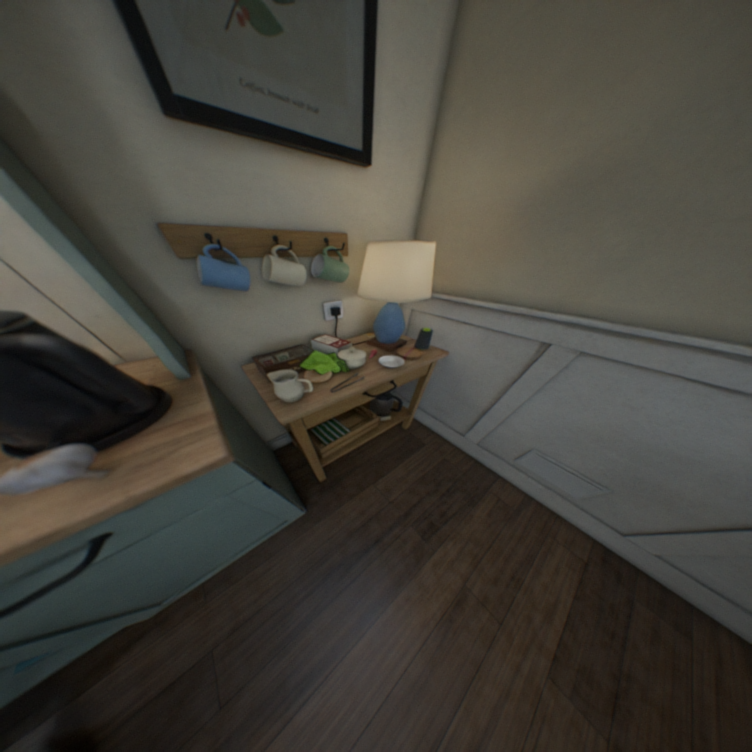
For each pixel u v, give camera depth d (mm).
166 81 307
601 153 404
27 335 197
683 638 609
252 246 497
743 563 538
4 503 226
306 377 600
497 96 465
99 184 341
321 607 653
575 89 392
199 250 448
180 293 491
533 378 693
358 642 596
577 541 809
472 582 706
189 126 354
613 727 494
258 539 703
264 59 348
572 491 791
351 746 472
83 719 495
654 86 339
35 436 244
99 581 353
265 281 580
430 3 420
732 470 475
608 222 437
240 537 601
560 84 401
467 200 600
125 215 375
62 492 237
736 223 344
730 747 476
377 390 717
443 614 644
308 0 336
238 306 582
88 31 268
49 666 506
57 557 258
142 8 272
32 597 228
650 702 522
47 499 230
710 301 395
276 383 467
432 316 887
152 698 519
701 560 602
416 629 618
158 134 342
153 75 299
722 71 300
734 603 593
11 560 200
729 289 376
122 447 290
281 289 619
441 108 544
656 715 508
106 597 398
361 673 553
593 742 479
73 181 327
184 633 607
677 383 473
